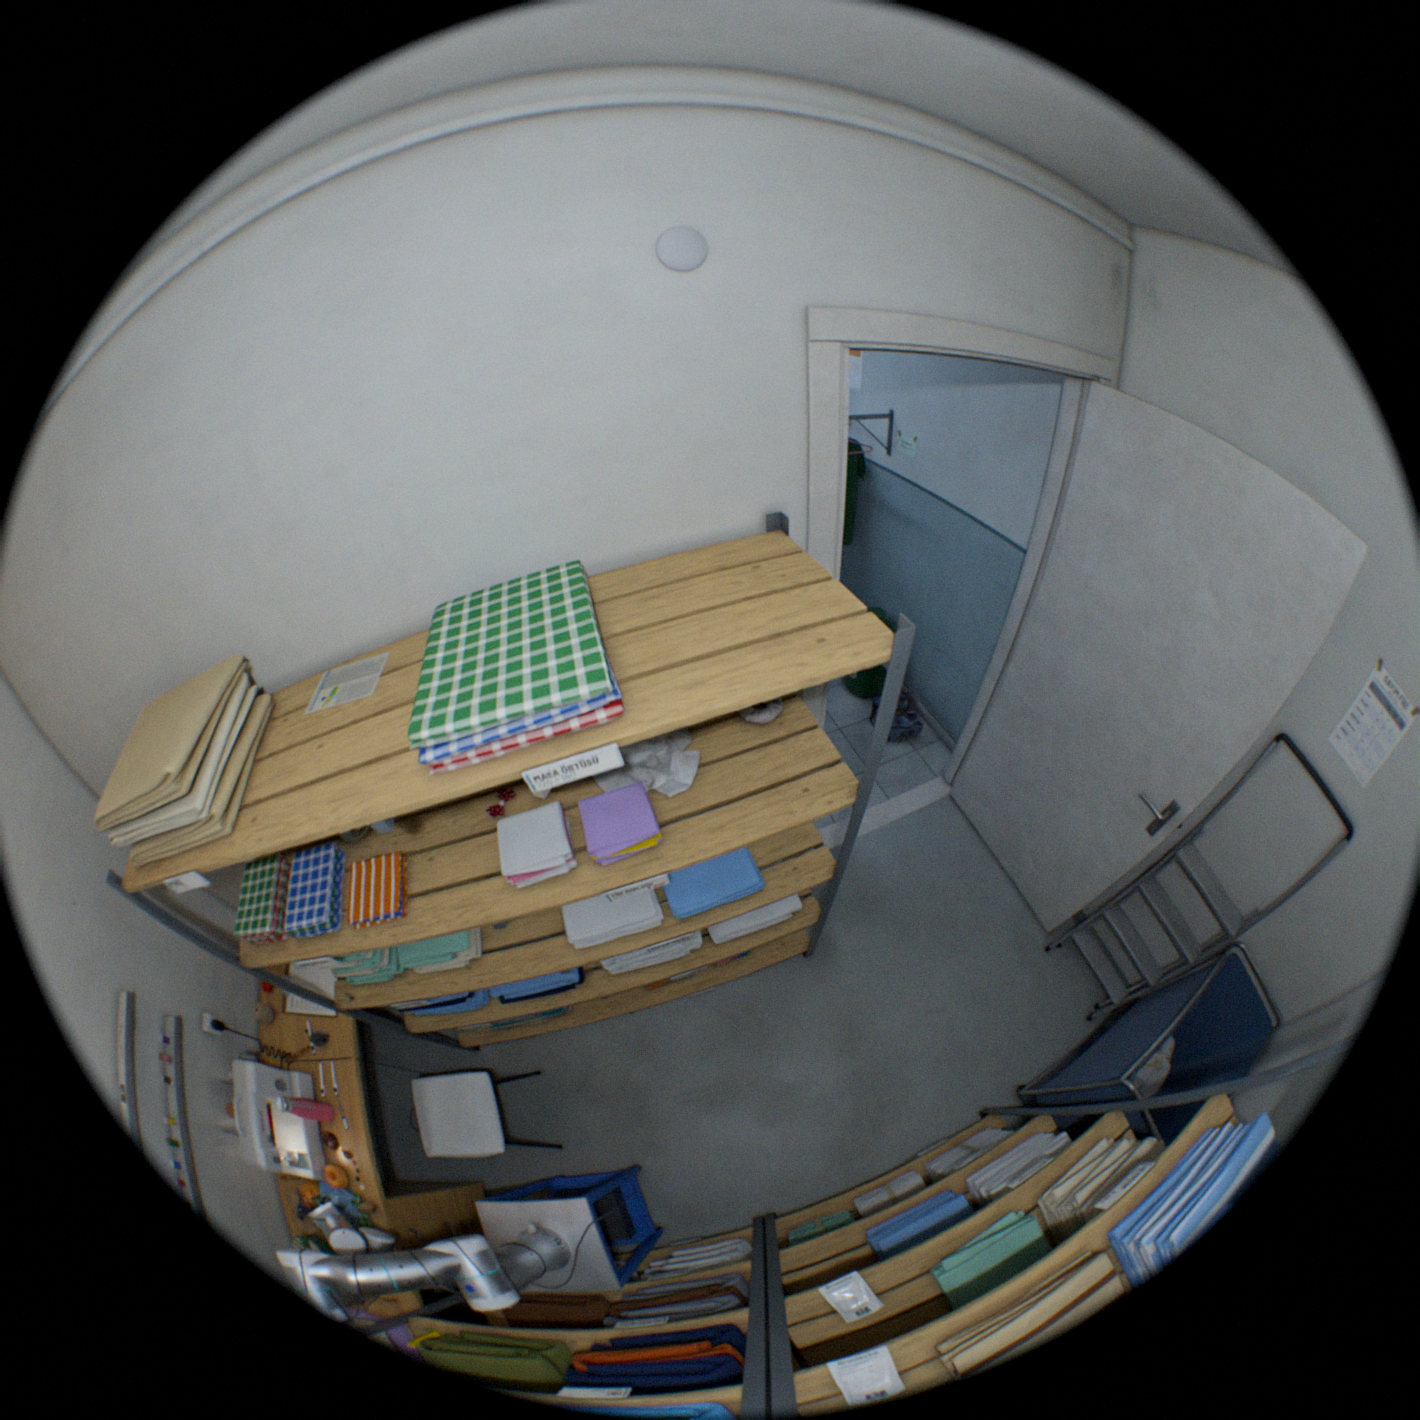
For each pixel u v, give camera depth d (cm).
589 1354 27.3
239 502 52.6
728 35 17.8
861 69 24.3
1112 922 134.8
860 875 214.8
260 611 66.7
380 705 69.5
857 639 70.2
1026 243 59.8
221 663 60.9
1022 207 52.4
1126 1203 25.9
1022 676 166.7
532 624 70.2
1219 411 64.2
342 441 56.3
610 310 59.2
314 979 115.2
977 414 159.1
